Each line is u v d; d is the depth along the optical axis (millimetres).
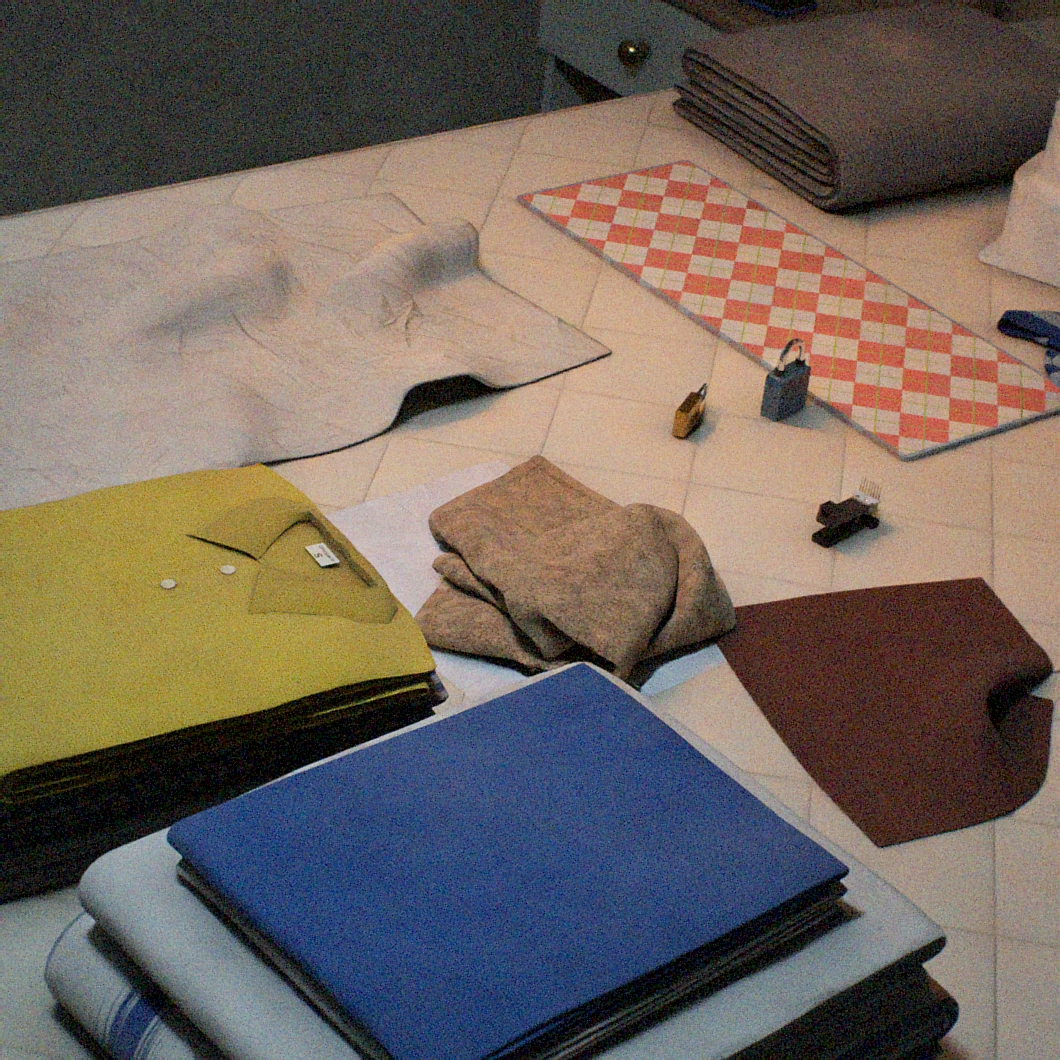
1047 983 1380
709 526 1773
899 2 2912
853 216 2274
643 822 1238
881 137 2250
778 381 1898
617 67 3013
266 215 2145
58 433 1792
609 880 1197
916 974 1245
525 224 2192
